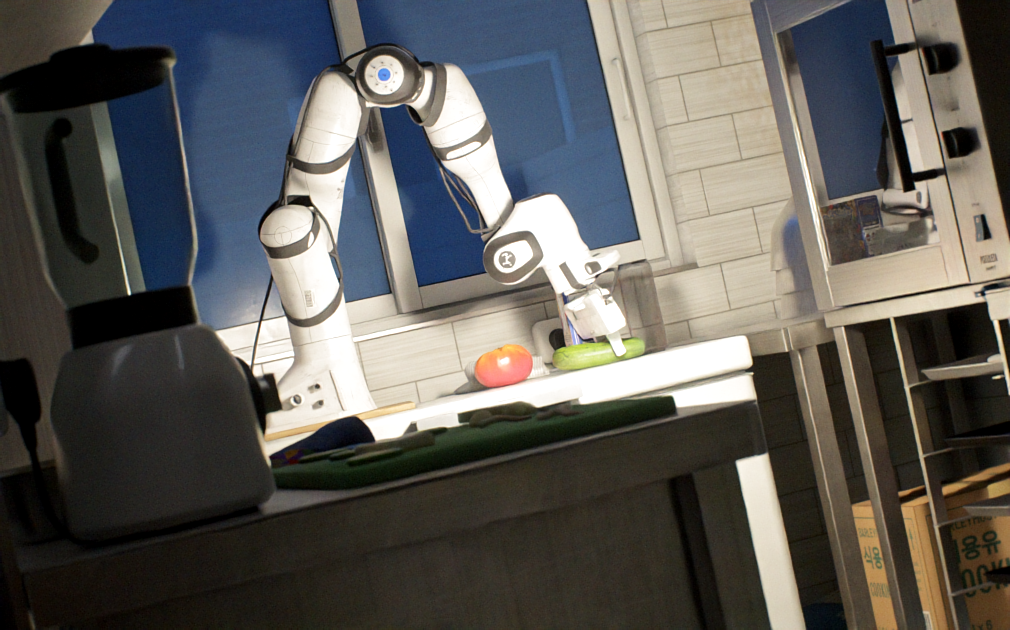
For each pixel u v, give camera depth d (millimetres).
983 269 3730
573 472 1882
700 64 5165
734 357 4342
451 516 1851
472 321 4970
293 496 2005
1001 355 3825
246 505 1881
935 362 5238
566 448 1883
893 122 3793
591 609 1934
